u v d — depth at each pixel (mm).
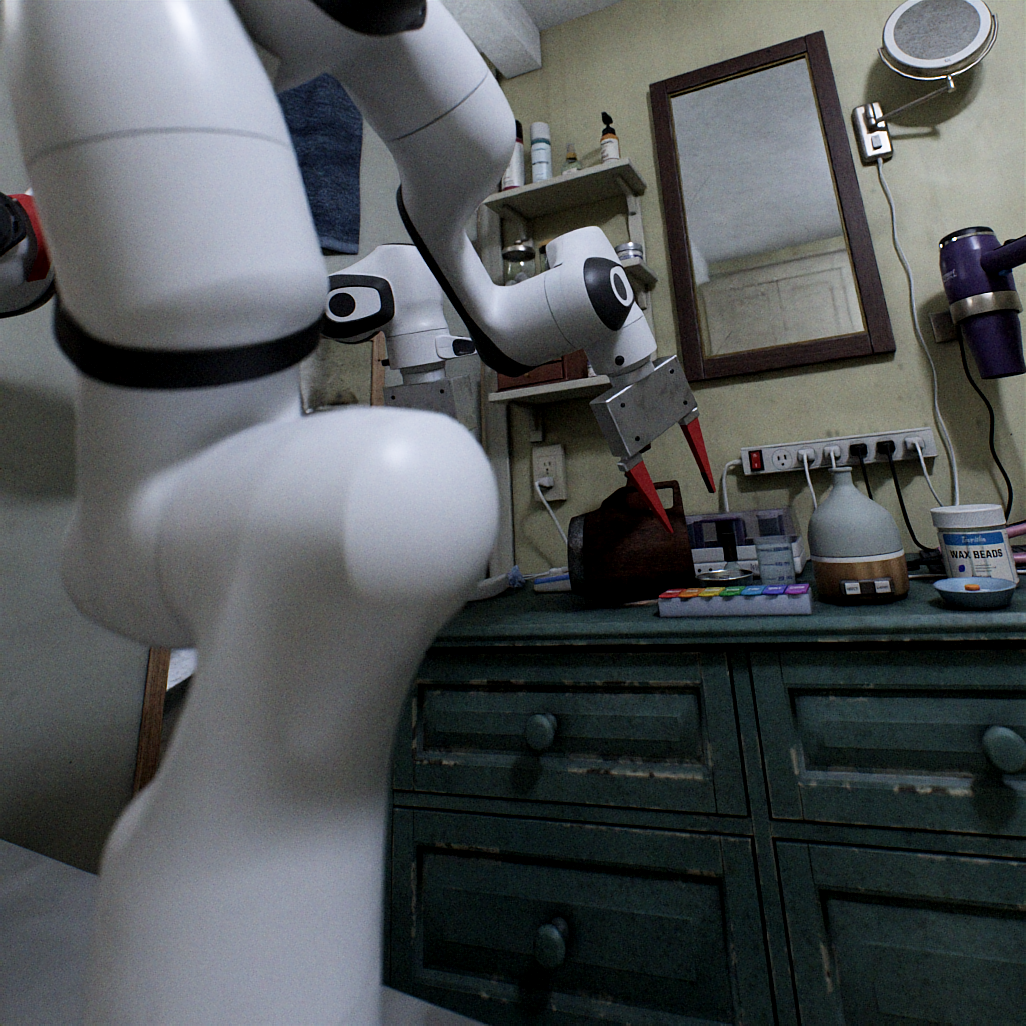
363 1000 251
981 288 943
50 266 713
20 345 934
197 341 267
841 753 636
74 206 250
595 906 679
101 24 253
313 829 242
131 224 251
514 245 1481
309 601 229
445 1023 402
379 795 275
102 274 250
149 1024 212
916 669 629
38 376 937
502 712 767
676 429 1231
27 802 812
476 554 263
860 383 1132
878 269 1171
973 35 1104
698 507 1179
